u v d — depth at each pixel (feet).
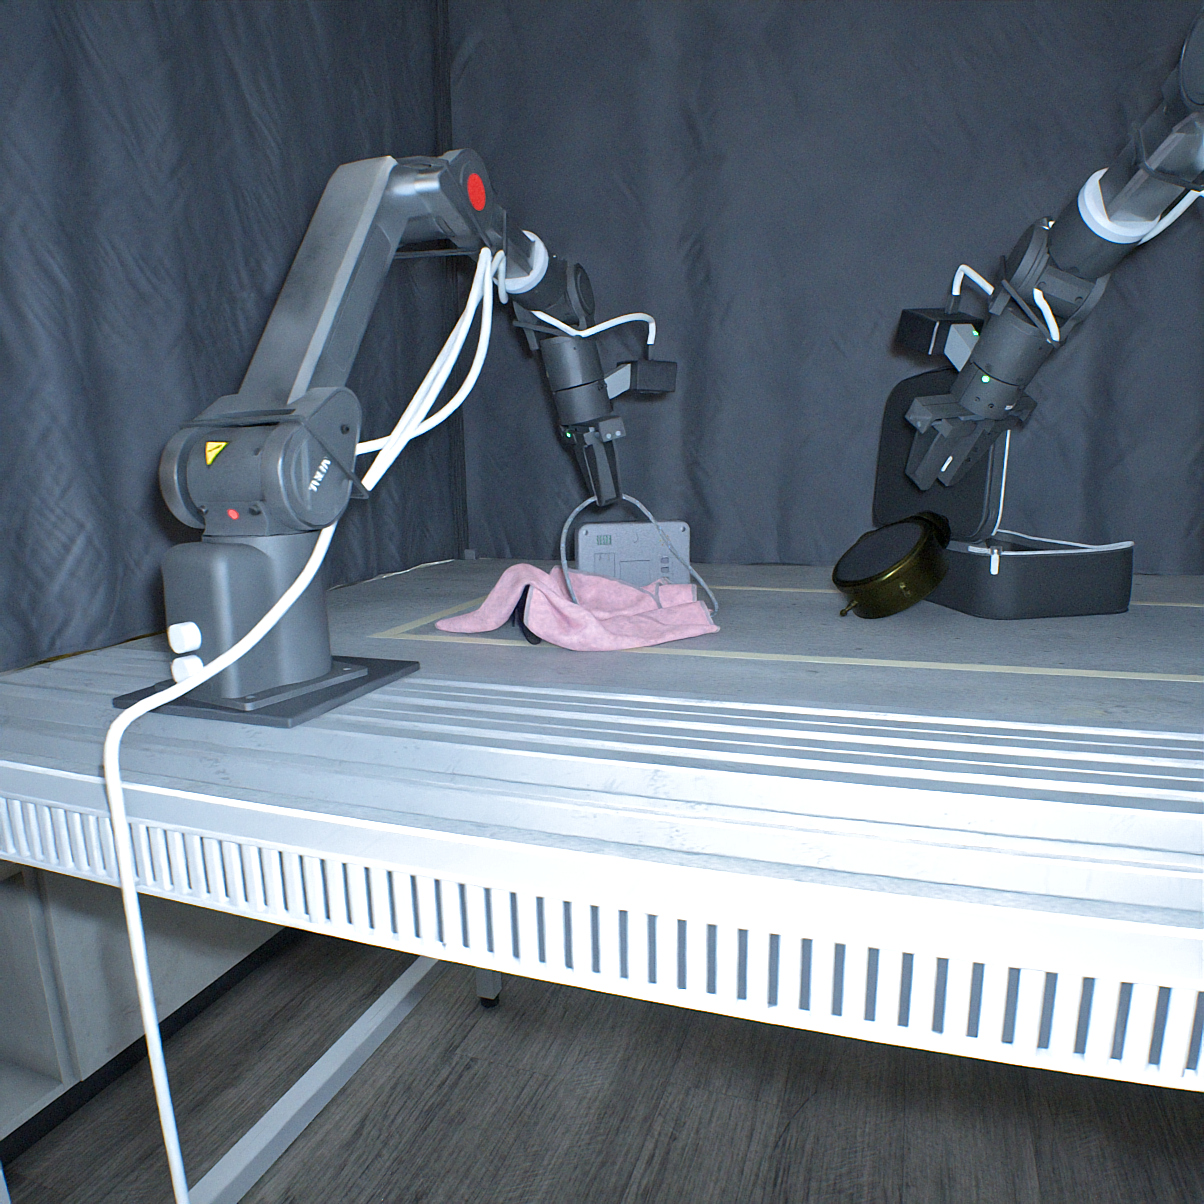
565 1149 4.127
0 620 2.409
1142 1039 0.941
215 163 3.159
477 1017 5.170
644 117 4.232
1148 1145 3.963
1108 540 3.897
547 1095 4.502
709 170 4.179
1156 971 0.931
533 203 4.503
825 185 4.008
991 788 1.118
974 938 1.017
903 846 1.138
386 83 4.149
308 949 5.923
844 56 3.887
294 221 3.522
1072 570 2.853
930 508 3.136
